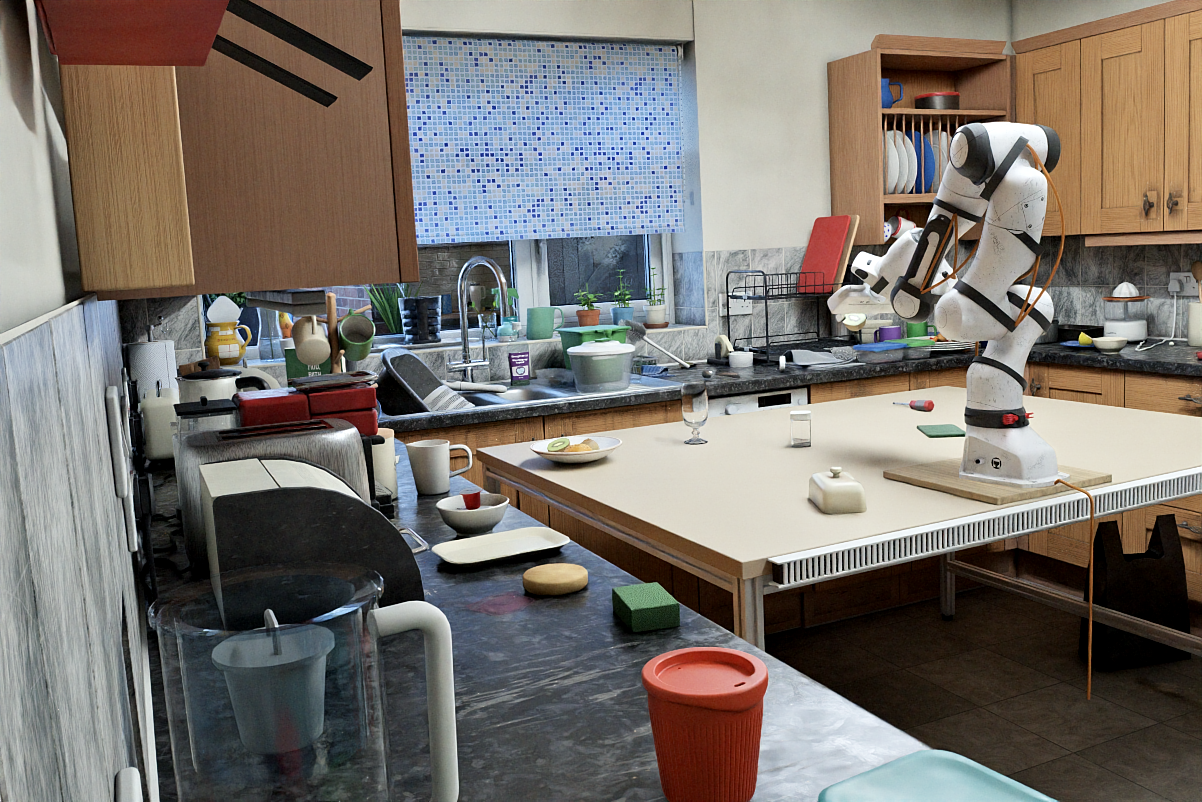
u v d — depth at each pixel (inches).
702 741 30.11
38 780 7.42
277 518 49.03
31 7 21.49
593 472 97.84
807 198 162.20
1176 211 139.00
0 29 14.23
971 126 80.25
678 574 132.30
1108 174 148.44
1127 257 160.14
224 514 48.02
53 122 25.92
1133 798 96.31
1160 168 140.50
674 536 75.41
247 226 38.93
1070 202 154.65
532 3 141.37
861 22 163.21
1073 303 170.36
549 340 146.78
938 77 169.86
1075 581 150.03
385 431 75.55
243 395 67.25
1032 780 100.75
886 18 165.09
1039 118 158.56
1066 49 152.36
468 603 51.88
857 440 106.68
